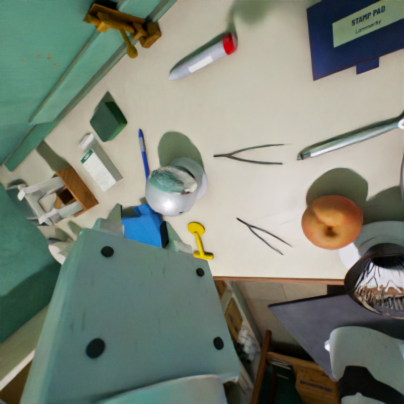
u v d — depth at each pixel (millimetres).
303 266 413
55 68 316
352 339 482
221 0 261
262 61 274
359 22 211
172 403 65
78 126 494
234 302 1836
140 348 82
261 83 287
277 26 250
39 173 693
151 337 88
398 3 195
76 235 816
